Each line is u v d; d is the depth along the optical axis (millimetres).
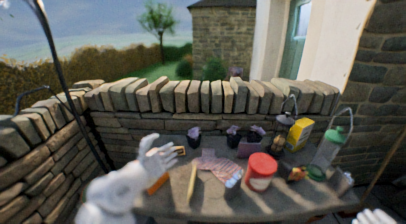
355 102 677
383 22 459
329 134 433
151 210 429
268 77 2013
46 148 547
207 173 570
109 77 5292
